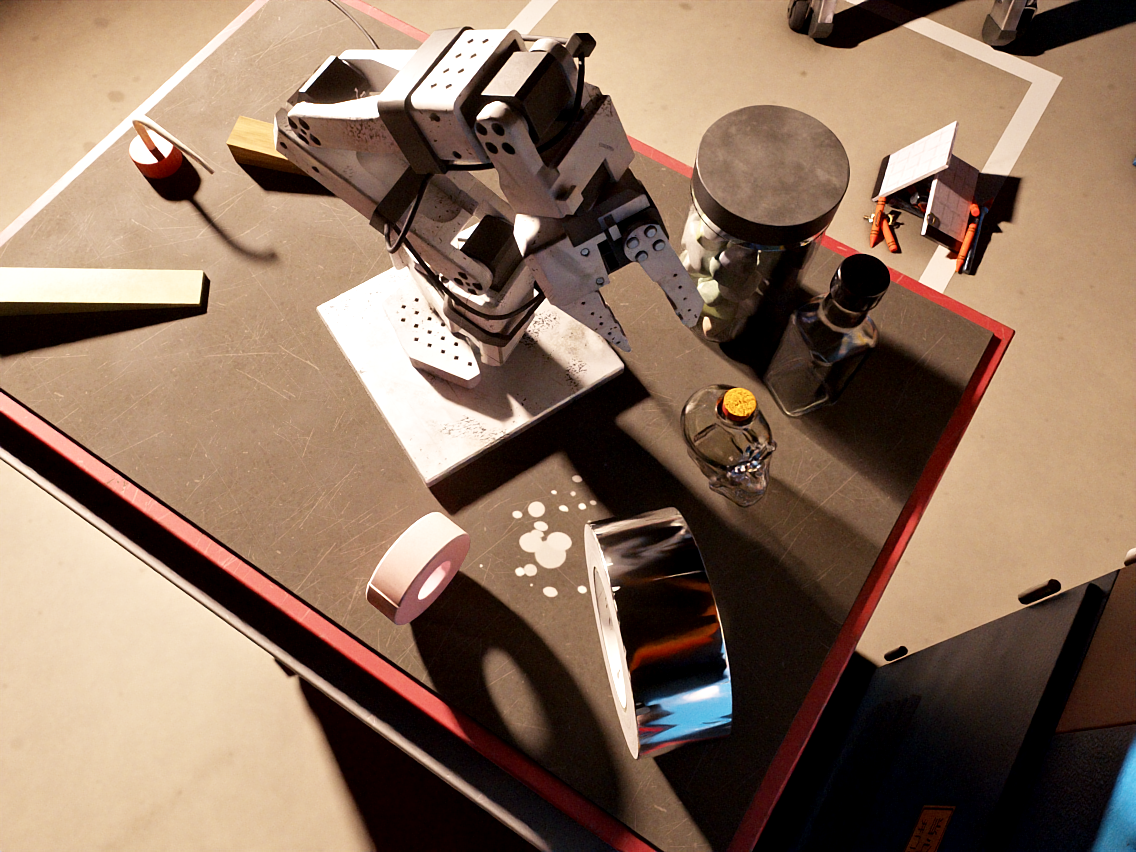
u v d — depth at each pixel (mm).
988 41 1885
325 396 615
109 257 659
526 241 416
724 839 504
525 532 576
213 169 693
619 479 591
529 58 364
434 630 551
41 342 630
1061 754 686
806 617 555
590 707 533
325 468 593
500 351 558
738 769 519
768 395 617
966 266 1665
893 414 612
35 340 631
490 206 493
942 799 819
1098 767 627
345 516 580
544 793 516
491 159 376
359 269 657
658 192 686
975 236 1681
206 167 647
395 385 605
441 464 582
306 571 565
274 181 688
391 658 544
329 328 624
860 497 587
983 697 864
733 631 551
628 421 608
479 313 495
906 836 849
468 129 369
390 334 621
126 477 593
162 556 597
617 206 407
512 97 353
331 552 570
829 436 605
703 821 508
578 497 586
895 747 1022
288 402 613
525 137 361
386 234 450
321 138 437
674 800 512
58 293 629
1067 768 666
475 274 481
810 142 519
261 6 767
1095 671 710
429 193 497
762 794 517
